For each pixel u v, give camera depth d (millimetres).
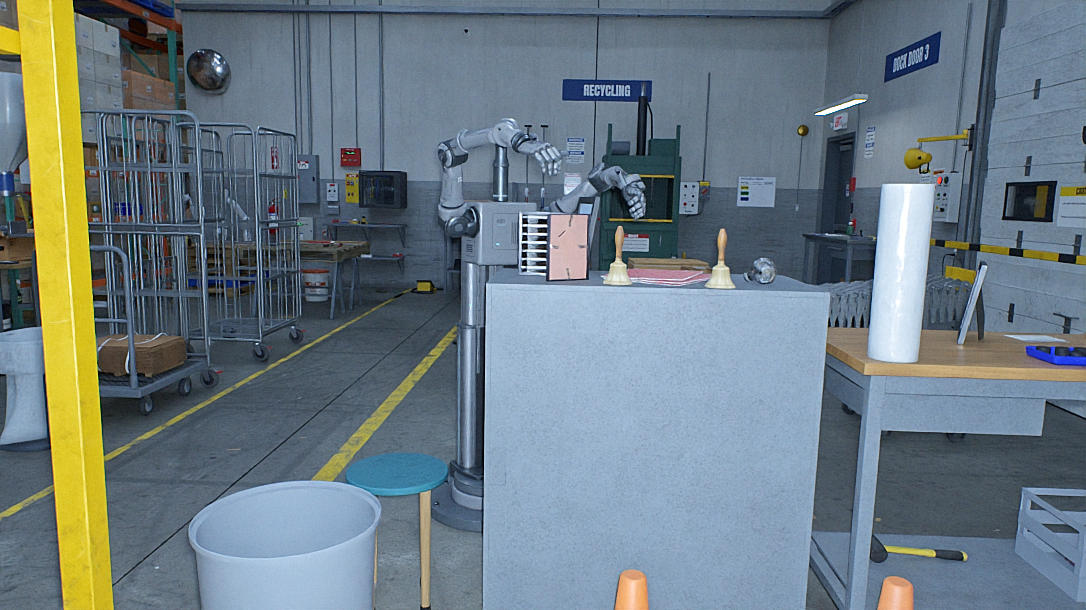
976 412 1982
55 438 1344
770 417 2019
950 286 4056
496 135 2351
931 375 1893
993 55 5744
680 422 2032
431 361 5853
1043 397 1921
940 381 1926
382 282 10449
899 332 1895
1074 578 2109
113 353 4370
